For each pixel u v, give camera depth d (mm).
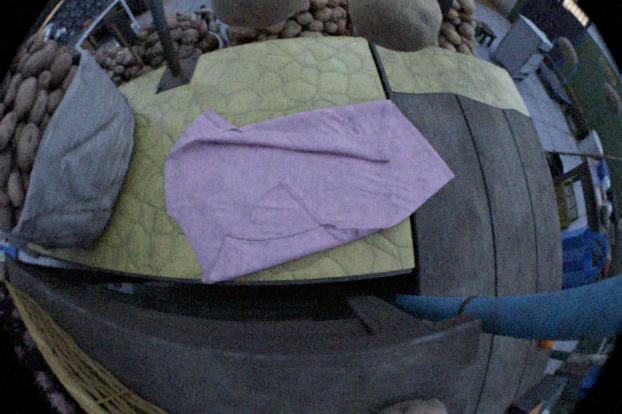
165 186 430
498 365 330
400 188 425
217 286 1272
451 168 442
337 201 422
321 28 662
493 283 384
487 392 310
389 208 418
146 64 675
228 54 517
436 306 256
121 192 432
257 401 116
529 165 449
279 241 402
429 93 488
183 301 966
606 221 478
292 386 120
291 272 396
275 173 433
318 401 117
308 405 116
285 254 389
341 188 426
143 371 116
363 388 119
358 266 398
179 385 116
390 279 694
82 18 1010
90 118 261
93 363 104
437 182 433
